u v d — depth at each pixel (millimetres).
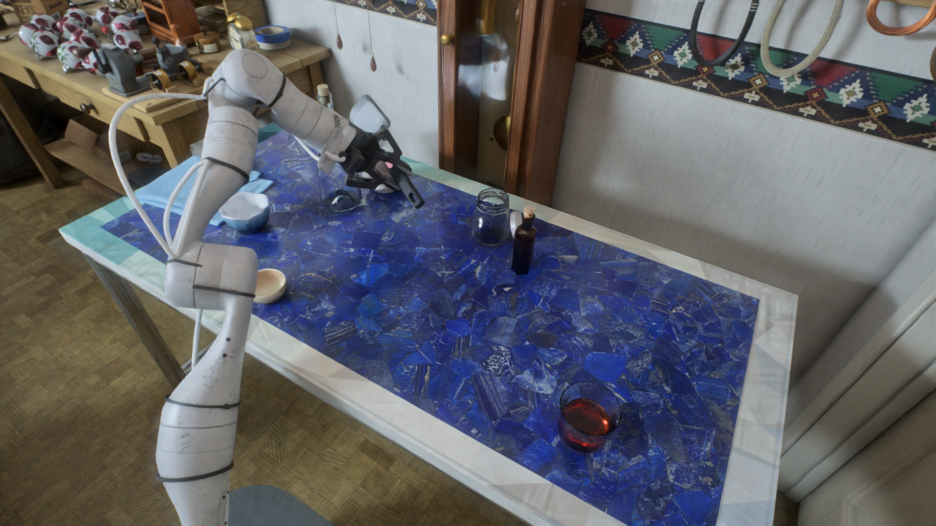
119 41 1502
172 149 1385
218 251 653
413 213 1038
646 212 1398
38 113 2252
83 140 2025
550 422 689
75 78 1425
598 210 1481
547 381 740
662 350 792
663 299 878
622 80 1223
